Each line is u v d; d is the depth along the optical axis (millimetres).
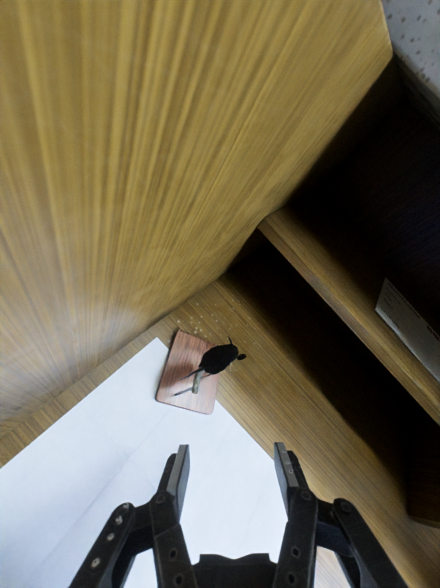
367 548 95
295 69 73
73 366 169
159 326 295
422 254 342
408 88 197
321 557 260
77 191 51
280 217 265
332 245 300
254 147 96
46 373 137
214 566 92
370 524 310
